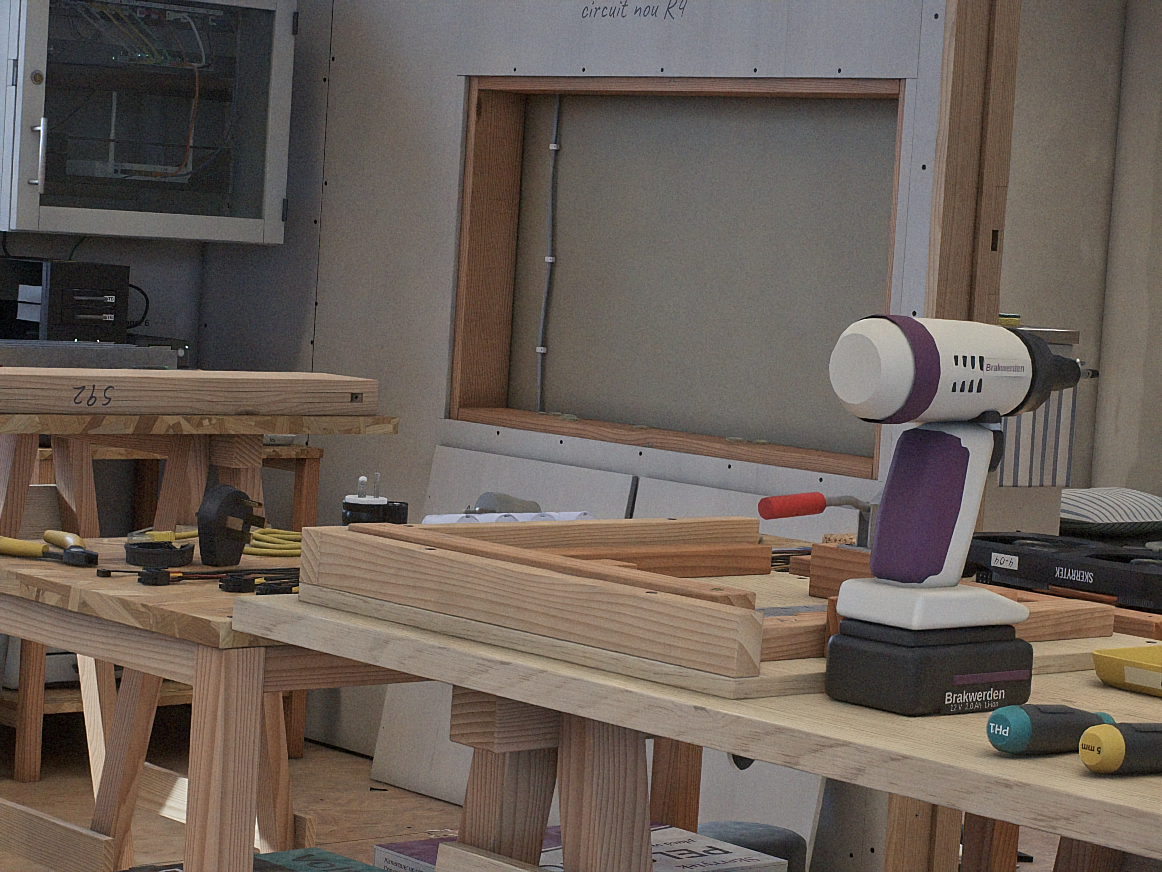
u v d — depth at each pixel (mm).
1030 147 7859
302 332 5865
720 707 1576
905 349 1562
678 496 5035
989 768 1441
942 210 4611
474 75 5472
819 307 5000
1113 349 8106
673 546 2071
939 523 1600
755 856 2600
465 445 5486
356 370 5734
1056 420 7027
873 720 1565
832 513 4770
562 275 5490
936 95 4624
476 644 1753
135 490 6051
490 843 1848
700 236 5215
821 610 1860
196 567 2201
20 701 5271
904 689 1581
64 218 5374
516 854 1865
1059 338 7072
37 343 3988
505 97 5527
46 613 2101
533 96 5551
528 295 5562
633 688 1622
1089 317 8094
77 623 2070
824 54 4803
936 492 1598
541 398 5534
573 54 5261
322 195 5816
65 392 3391
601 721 1784
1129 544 7514
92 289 5365
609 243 5393
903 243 4675
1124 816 1368
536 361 5545
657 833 2673
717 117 5183
